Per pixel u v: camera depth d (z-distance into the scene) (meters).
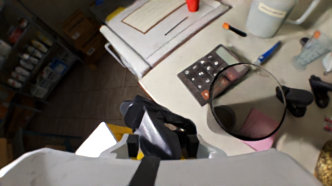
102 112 1.387
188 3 0.428
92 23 1.440
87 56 1.683
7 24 0.823
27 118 1.552
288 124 0.209
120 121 1.295
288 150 0.193
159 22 0.480
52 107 1.669
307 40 0.238
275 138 0.209
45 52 1.267
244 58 0.284
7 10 0.723
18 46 1.113
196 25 0.432
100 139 0.329
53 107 1.661
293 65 0.246
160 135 0.100
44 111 1.703
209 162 0.069
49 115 1.630
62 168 0.051
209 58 0.284
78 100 1.551
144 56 0.432
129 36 0.493
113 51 1.702
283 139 0.203
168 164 0.067
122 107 0.132
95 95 1.499
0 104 1.106
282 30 0.285
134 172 0.059
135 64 0.427
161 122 0.112
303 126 0.197
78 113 1.475
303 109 0.189
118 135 0.366
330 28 0.192
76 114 1.479
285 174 0.051
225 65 0.274
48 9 1.143
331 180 0.116
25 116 1.501
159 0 0.547
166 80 0.310
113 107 1.374
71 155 0.063
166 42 0.434
